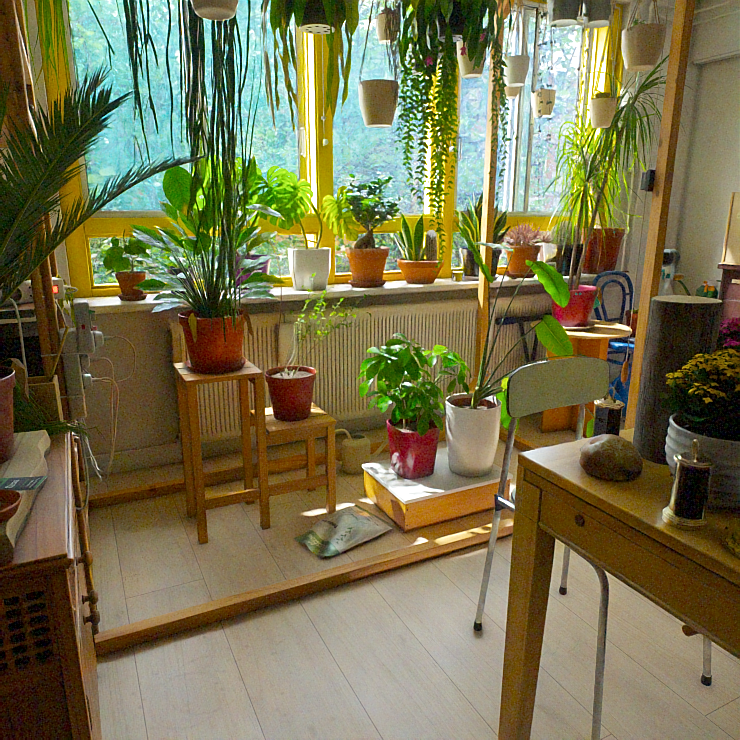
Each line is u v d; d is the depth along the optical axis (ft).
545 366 5.227
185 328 6.851
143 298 8.357
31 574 2.766
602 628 4.273
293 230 9.729
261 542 7.261
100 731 4.269
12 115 4.287
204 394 9.121
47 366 4.767
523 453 3.658
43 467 3.509
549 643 5.569
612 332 10.060
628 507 2.991
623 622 5.856
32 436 3.883
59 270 8.229
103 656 5.395
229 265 5.919
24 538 2.944
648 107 12.084
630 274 12.179
